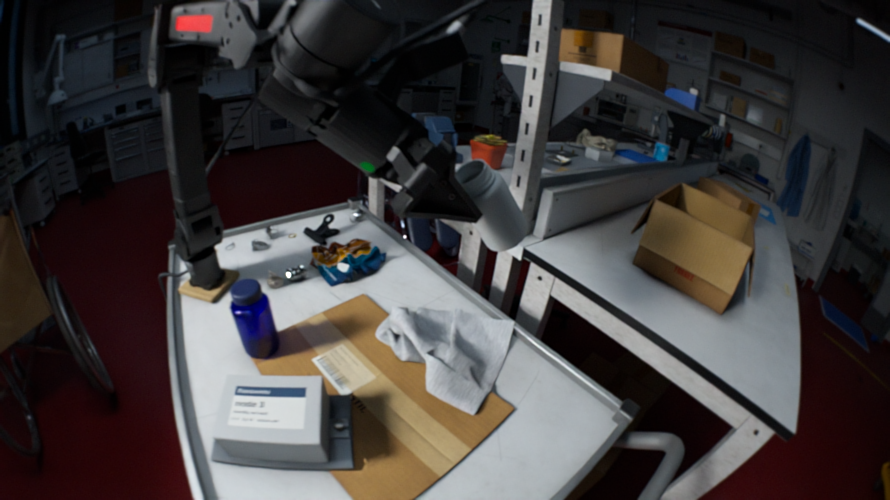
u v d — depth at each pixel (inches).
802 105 76.36
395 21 6.98
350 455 11.52
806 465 25.48
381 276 23.61
